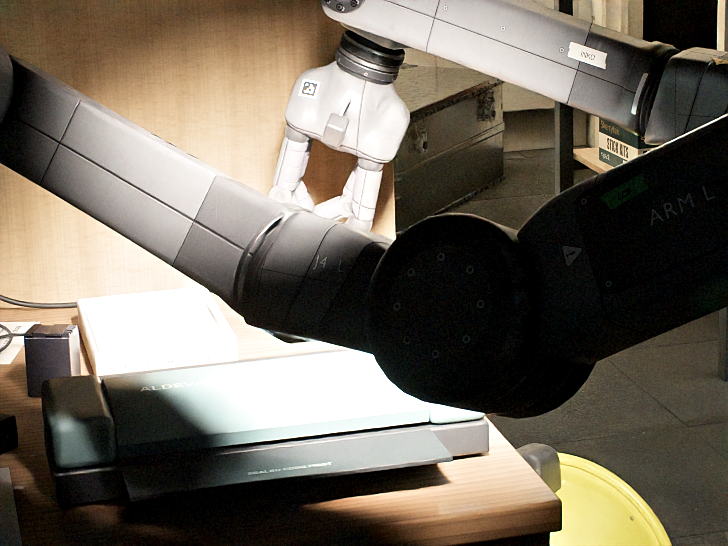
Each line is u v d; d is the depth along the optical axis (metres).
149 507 1.354
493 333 0.977
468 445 1.417
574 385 1.040
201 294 1.792
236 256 1.116
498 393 0.995
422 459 1.346
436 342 0.994
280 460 1.353
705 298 0.964
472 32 1.522
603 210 0.963
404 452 1.360
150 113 1.839
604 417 3.881
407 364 1.004
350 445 1.378
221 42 1.837
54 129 1.219
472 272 0.989
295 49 1.857
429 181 5.485
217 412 1.377
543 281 0.977
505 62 1.512
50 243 1.849
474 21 1.519
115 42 1.812
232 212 1.124
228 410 1.379
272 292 1.078
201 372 1.432
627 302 0.952
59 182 1.207
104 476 1.352
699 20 6.973
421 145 5.362
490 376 0.977
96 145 1.196
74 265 1.860
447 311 0.993
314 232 1.071
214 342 1.632
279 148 1.880
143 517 1.337
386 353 1.013
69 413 1.354
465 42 1.526
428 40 1.541
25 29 1.787
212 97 1.850
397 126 1.677
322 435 1.399
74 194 1.198
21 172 1.229
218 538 1.297
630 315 0.960
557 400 1.043
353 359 1.450
